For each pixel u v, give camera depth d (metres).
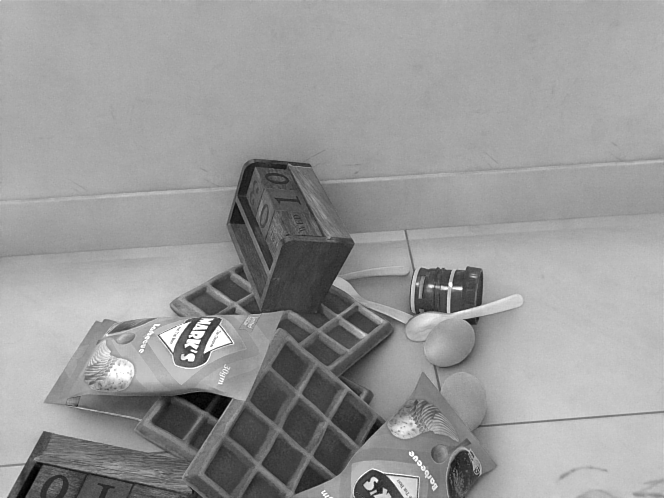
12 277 0.996
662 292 0.977
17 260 1.014
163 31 0.842
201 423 0.789
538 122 0.960
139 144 0.931
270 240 0.885
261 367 0.768
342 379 0.866
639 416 0.864
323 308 0.914
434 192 1.009
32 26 0.826
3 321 0.951
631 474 0.820
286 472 0.749
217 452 0.718
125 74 0.871
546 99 0.940
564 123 0.965
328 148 0.958
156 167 0.955
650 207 1.058
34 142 0.918
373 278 0.993
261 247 0.890
